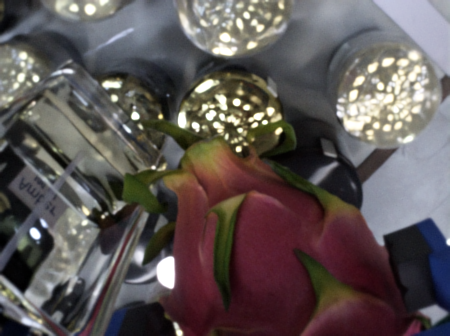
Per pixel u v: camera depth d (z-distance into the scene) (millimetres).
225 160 142
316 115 384
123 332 118
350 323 107
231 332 109
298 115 385
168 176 142
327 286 107
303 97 377
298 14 343
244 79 305
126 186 129
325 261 114
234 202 123
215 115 316
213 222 124
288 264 113
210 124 319
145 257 141
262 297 112
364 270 117
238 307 114
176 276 133
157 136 329
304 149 332
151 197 130
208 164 143
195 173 143
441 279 99
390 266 120
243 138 323
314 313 104
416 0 133
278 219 121
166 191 432
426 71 289
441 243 101
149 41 362
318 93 374
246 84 306
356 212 129
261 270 114
